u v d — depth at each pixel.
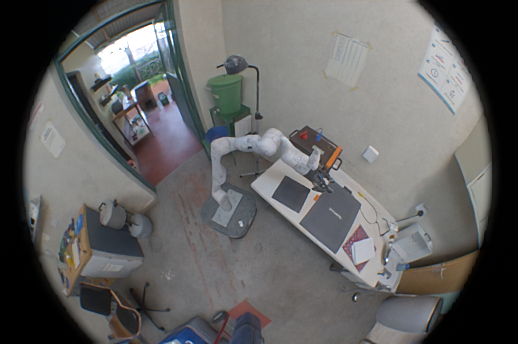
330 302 0.880
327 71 0.566
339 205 0.767
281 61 0.718
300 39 0.509
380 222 0.694
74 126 0.275
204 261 1.171
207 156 1.902
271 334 0.709
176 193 1.579
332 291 0.956
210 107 1.338
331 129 0.826
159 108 2.865
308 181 0.882
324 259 1.178
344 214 0.733
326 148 0.734
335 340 0.519
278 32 0.545
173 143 2.069
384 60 0.278
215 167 0.718
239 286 1.047
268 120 1.261
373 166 0.708
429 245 0.329
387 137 0.524
